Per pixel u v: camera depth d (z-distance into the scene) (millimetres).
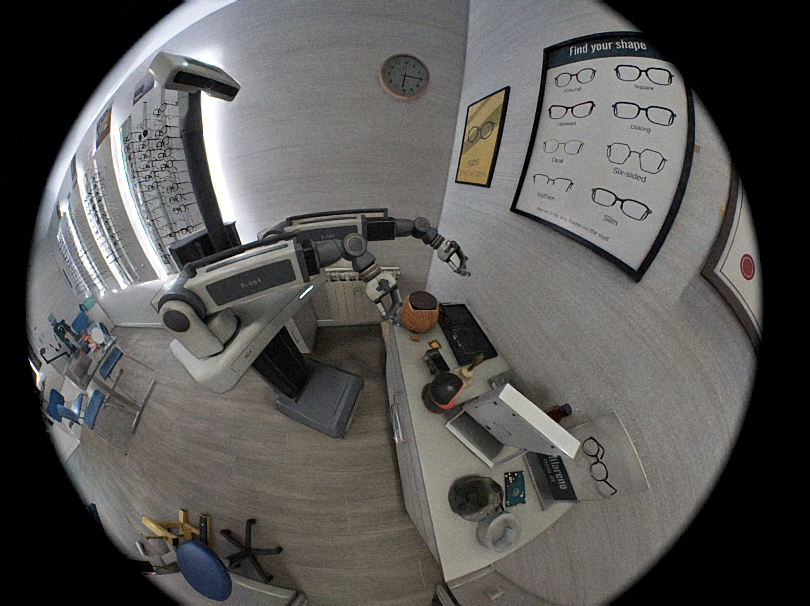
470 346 656
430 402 432
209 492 406
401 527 550
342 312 1552
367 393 1262
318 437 949
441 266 1237
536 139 317
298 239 316
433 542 209
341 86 505
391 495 709
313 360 1198
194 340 216
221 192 724
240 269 252
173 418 651
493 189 598
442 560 140
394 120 692
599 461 141
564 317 367
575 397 302
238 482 556
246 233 975
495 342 683
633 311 174
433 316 643
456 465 333
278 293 459
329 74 437
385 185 972
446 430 411
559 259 371
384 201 1046
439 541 181
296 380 903
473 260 833
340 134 708
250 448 764
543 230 410
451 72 473
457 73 475
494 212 625
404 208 1098
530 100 261
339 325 1788
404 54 378
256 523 392
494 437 378
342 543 437
